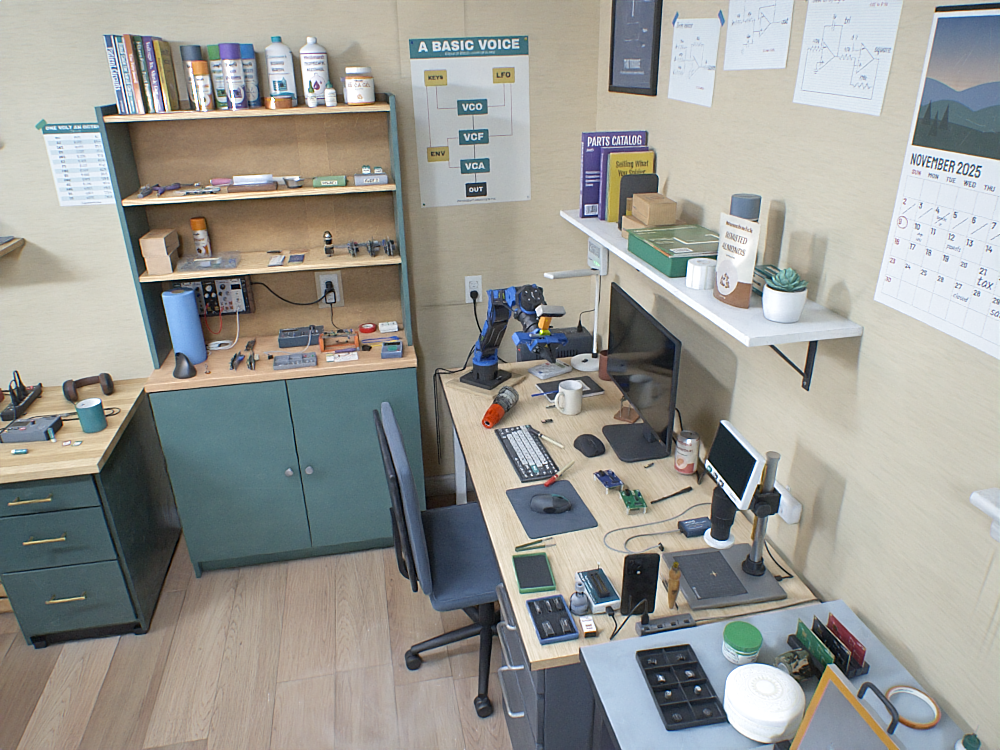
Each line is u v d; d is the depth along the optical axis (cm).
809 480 158.1
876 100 125.5
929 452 121.9
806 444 158.0
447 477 322.7
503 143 268.0
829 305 145.2
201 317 264.7
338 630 247.8
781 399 166.2
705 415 206.0
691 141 197.3
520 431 224.1
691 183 200.0
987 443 109.6
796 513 161.6
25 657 236.6
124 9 225.3
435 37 248.1
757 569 159.6
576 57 260.6
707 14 181.0
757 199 153.4
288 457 258.6
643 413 204.3
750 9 161.5
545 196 279.8
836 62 134.9
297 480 263.3
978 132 105.0
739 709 115.1
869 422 136.6
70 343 264.9
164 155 243.7
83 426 229.2
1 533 217.2
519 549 171.2
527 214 281.3
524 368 273.4
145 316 240.1
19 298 254.5
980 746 115.7
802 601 152.6
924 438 122.7
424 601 260.7
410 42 247.1
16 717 214.0
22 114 231.2
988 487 110.1
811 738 103.2
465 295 289.5
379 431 200.6
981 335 108.4
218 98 232.2
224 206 254.7
